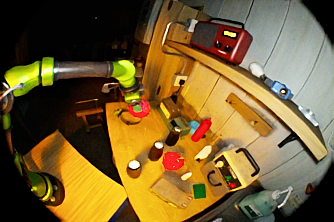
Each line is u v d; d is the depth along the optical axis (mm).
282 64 335
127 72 289
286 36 279
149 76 738
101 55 3383
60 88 1441
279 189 301
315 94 226
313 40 176
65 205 184
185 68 817
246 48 334
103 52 3574
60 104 1512
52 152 347
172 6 463
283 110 192
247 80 267
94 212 225
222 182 371
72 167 348
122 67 272
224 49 343
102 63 229
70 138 1150
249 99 500
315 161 191
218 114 675
